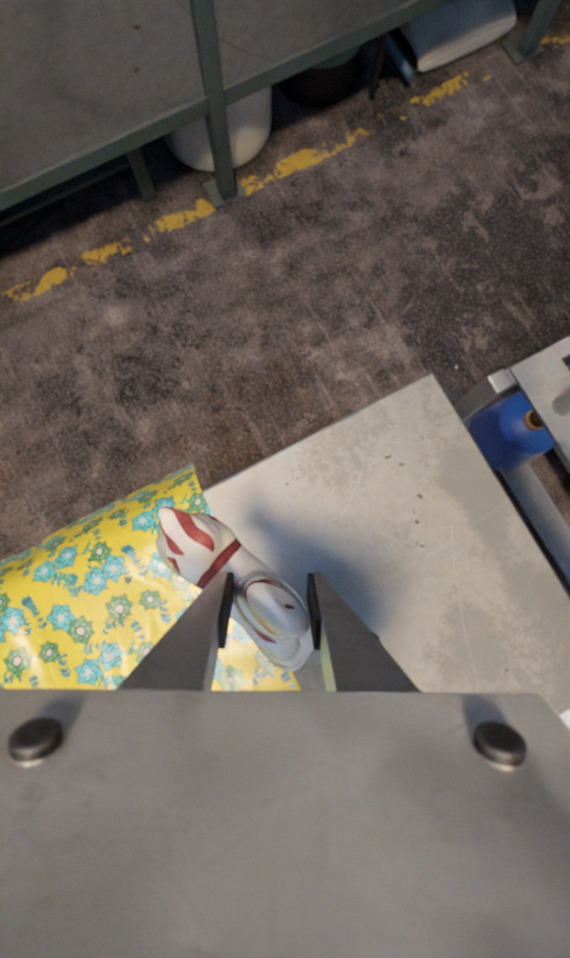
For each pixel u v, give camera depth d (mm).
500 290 1344
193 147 1322
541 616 436
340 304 1341
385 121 1430
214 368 1315
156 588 440
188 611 144
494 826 51
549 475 1262
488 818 52
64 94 938
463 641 433
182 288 1353
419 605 438
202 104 1086
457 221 1377
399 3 1109
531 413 971
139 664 118
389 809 53
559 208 1381
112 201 1397
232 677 429
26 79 884
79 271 1363
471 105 1436
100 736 62
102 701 69
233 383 1308
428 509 451
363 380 1306
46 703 68
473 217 1379
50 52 864
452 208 1384
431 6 1143
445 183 1396
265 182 1402
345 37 1107
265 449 1279
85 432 1291
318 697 70
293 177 1404
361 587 441
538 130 1421
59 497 1264
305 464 459
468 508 451
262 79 1102
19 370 1319
